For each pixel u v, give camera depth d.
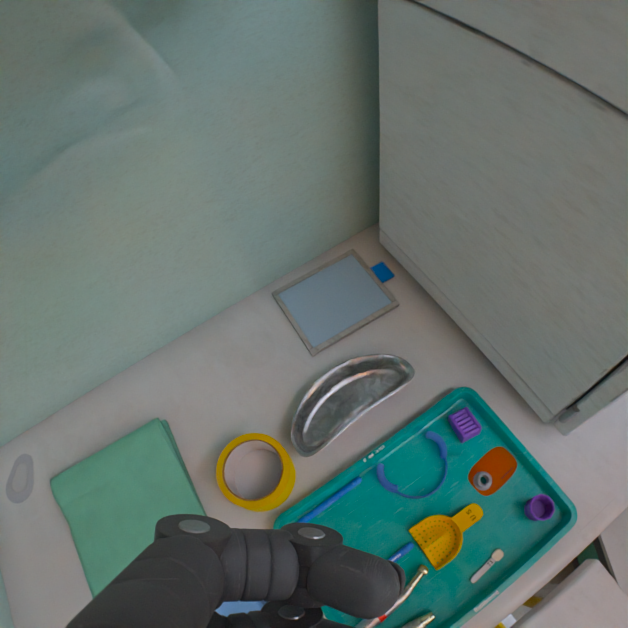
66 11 0.307
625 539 0.958
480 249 0.507
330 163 0.624
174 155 0.476
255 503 0.535
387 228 0.702
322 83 0.510
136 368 0.706
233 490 0.562
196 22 0.375
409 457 0.586
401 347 0.673
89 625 0.065
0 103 0.328
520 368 0.561
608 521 0.511
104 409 0.675
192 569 0.094
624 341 0.367
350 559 0.116
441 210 0.537
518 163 0.377
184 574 0.089
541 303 0.455
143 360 0.712
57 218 0.446
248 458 0.613
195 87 0.428
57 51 0.326
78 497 0.578
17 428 0.650
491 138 0.390
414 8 0.371
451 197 0.503
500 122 0.367
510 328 0.536
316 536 0.126
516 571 0.478
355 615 0.110
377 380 0.650
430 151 0.488
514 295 0.493
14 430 0.648
